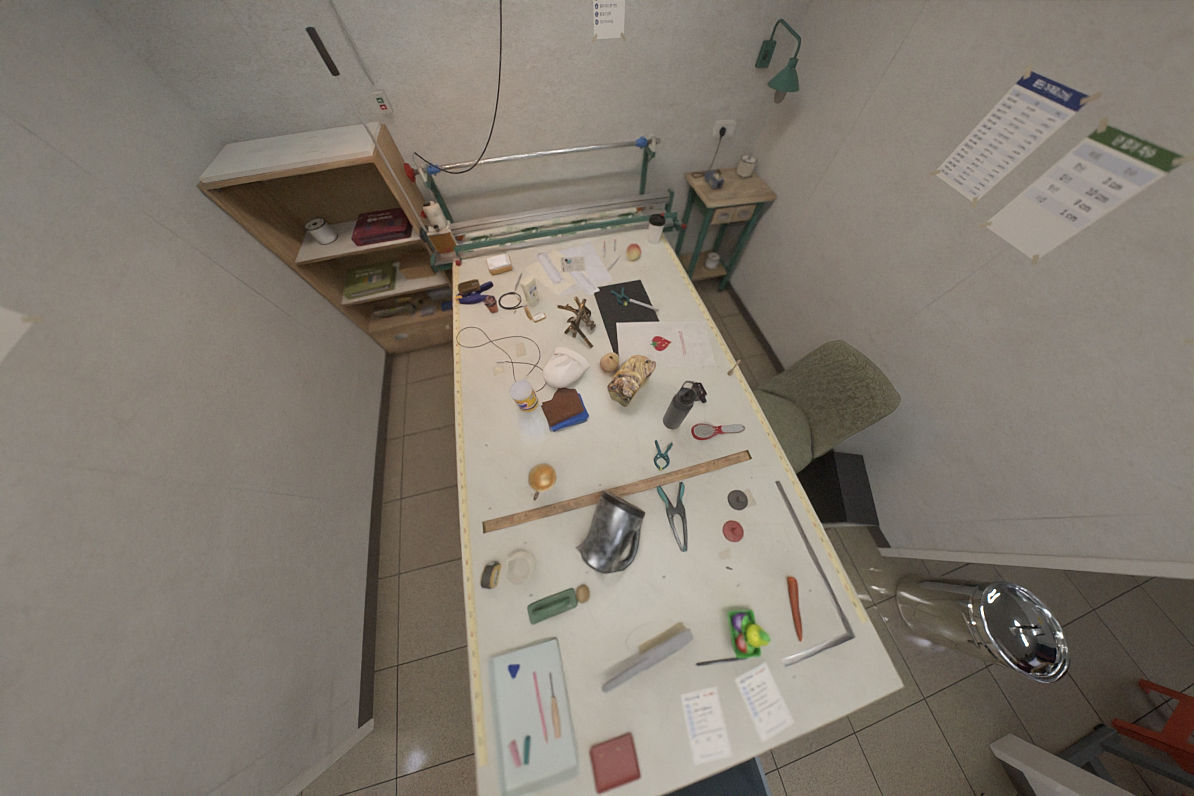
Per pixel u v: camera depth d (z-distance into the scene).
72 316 0.711
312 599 1.179
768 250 1.996
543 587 0.866
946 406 1.196
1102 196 0.727
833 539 1.680
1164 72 0.608
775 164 1.751
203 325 1.013
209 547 0.892
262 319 1.245
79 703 0.593
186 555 0.833
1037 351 0.909
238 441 1.049
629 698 0.748
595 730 0.717
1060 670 1.060
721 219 1.875
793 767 1.237
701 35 1.322
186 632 0.790
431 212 1.363
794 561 0.902
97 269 0.773
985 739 1.270
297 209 1.491
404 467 1.847
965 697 1.342
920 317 1.218
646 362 1.081
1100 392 0.804
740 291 2.415
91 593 0.647
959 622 1.220
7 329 0.611
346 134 1.218
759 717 0.730
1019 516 1.035
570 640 0.806
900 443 1.421
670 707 0.740
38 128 0.706
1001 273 0.950
